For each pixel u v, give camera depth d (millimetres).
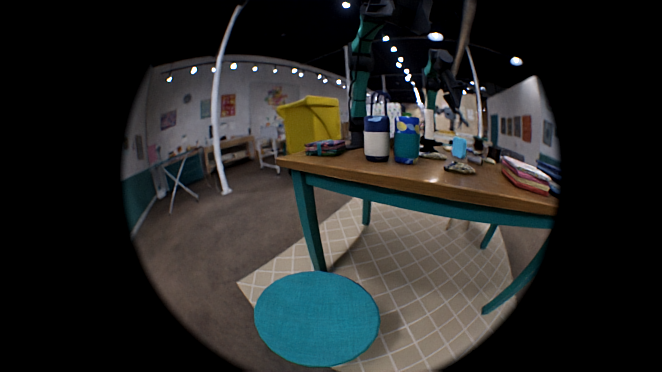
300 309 225
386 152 391
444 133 1730
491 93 3086
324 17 2136
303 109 1969
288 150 2435
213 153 3323
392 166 356
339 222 1325
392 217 1334
